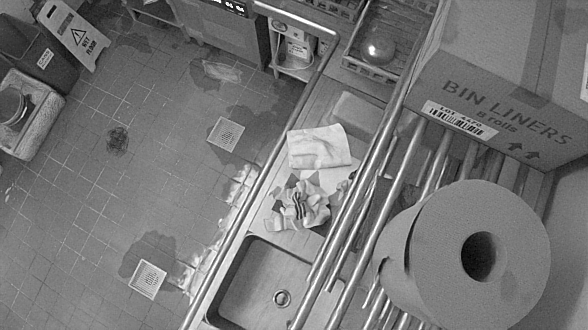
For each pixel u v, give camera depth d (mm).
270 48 2591
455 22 497
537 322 540
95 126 2661
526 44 490
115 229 2483
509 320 407
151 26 2863
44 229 2480
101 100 2711
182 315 2351
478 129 626
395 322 1255
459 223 436
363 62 1808
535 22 500
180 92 2718
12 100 2545
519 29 496
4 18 2255
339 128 1695
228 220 2496
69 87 2698
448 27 497
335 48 1824
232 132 2640
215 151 2609
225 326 1615
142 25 2865
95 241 2461
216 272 1571
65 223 2490
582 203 562
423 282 420
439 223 436
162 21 2870
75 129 2657
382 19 1868
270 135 2635
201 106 2689
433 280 420
